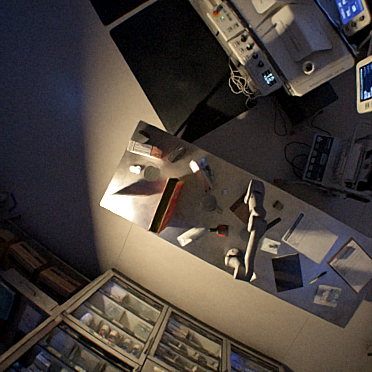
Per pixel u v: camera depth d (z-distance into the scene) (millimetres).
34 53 2634
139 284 2529
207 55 2372
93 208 2610
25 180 2712
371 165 1578
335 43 1500
